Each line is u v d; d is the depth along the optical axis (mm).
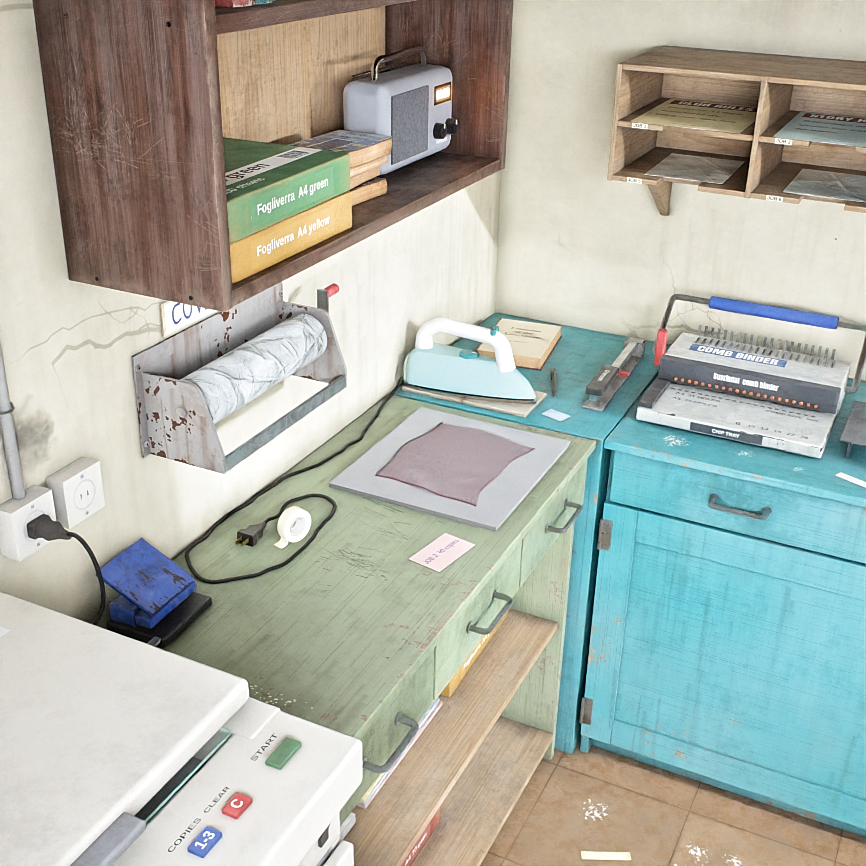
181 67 1219
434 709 2083
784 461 2102
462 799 2295
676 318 2594
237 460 1621
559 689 2440
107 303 1501
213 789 1078
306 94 1814
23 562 1462
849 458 2118
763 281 2470
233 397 1622
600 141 2508
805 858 2275
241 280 1374
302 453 2071
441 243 2425
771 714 2260
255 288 1381
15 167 1307
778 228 2411
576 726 2512
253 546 1799
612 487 2209
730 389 2277
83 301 1458
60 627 1242
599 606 2336
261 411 1910
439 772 1948
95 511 1525
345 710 1450
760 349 2377
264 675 1510
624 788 2440
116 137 1297
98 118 1298
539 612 2361
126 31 1232
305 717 1437
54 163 1355
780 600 2148
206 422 1571
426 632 1604
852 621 2099
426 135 1903
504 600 1810
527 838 2307
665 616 2280
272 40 1699
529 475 2015
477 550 1802
